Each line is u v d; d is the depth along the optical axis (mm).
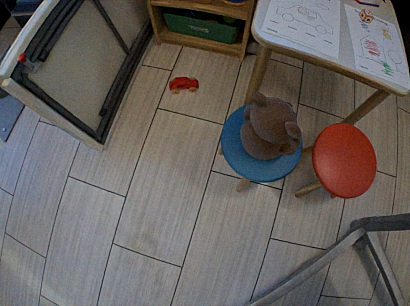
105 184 1020
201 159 1043
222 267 935
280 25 617
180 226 977
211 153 1049
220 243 960
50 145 1065
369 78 584
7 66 481
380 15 653
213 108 1098
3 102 1122
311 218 977
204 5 887
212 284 918
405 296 854
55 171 1034
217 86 1125
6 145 1070
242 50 1068
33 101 605
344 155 749
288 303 889
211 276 927
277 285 834
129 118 1091
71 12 634
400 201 981
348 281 901
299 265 930
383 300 861
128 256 946
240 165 744
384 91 655
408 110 1103
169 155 1048
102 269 930
